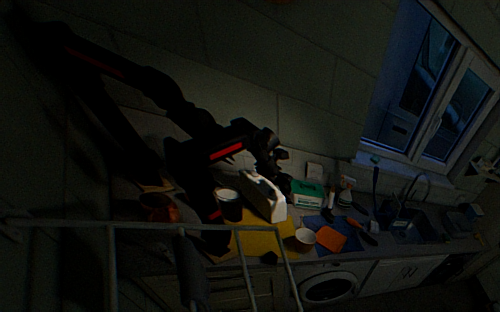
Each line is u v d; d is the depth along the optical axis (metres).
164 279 0.873
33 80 0.562
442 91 1.312
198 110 0.644
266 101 0.931
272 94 0.919
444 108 1.391
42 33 0.527
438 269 2.286
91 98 0.635
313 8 0.765
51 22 0.540
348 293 1.770
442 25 1.059
